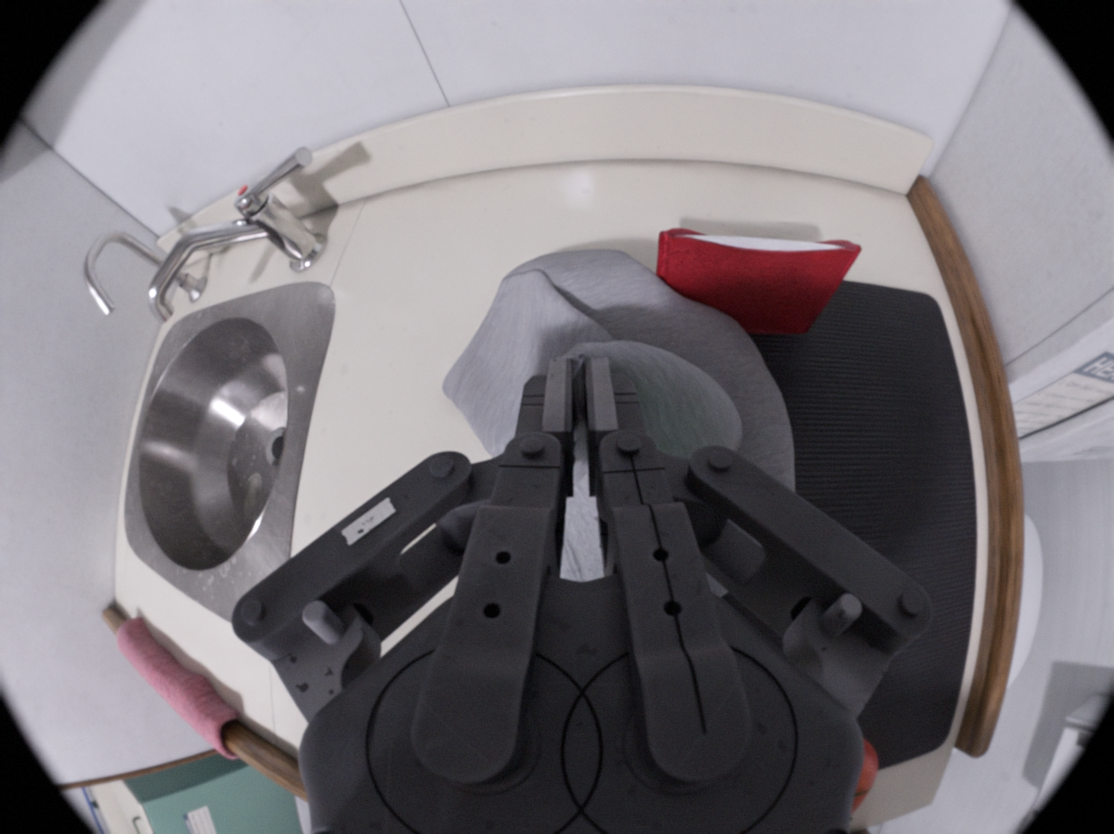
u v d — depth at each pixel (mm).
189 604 247
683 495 79
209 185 284
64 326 214
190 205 304
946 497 171
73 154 141
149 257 277
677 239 154
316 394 273
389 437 250
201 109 188
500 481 78
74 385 241
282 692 212
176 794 399
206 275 374
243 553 247
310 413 268
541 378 117
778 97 198
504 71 218
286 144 261
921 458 181
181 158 233
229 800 568
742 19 151
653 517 62
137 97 137
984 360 171
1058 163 64
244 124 224
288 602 55
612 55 200
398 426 251
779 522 65
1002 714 348
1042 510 432
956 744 115
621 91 220
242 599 54
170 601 253
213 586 245
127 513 298
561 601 58
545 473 79
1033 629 327
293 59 176
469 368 229
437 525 84
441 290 276
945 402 185
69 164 149
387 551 67
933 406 187
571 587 61
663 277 184
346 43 176
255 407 453
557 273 176
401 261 293
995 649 120
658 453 82
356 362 273
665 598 51
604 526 92
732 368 175
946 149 174
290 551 241
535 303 178
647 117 239
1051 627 308
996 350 162
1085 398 131
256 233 258
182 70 139
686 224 257
